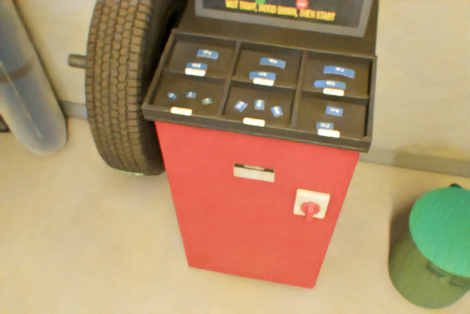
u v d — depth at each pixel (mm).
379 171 2040
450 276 1469
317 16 1169
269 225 1394
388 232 1891
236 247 1557
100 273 1796
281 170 1156
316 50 1117
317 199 1206
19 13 1723
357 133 1028
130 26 1048
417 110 1764
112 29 1048
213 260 1678
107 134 1136
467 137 1833
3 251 1839
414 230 1517
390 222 1914
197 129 1083
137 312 1721
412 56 1569
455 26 1450
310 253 1496
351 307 1735
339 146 1012
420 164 2006
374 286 1777
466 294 1763
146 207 1942
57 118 1949
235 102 1070
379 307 1736
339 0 1137
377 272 1805
